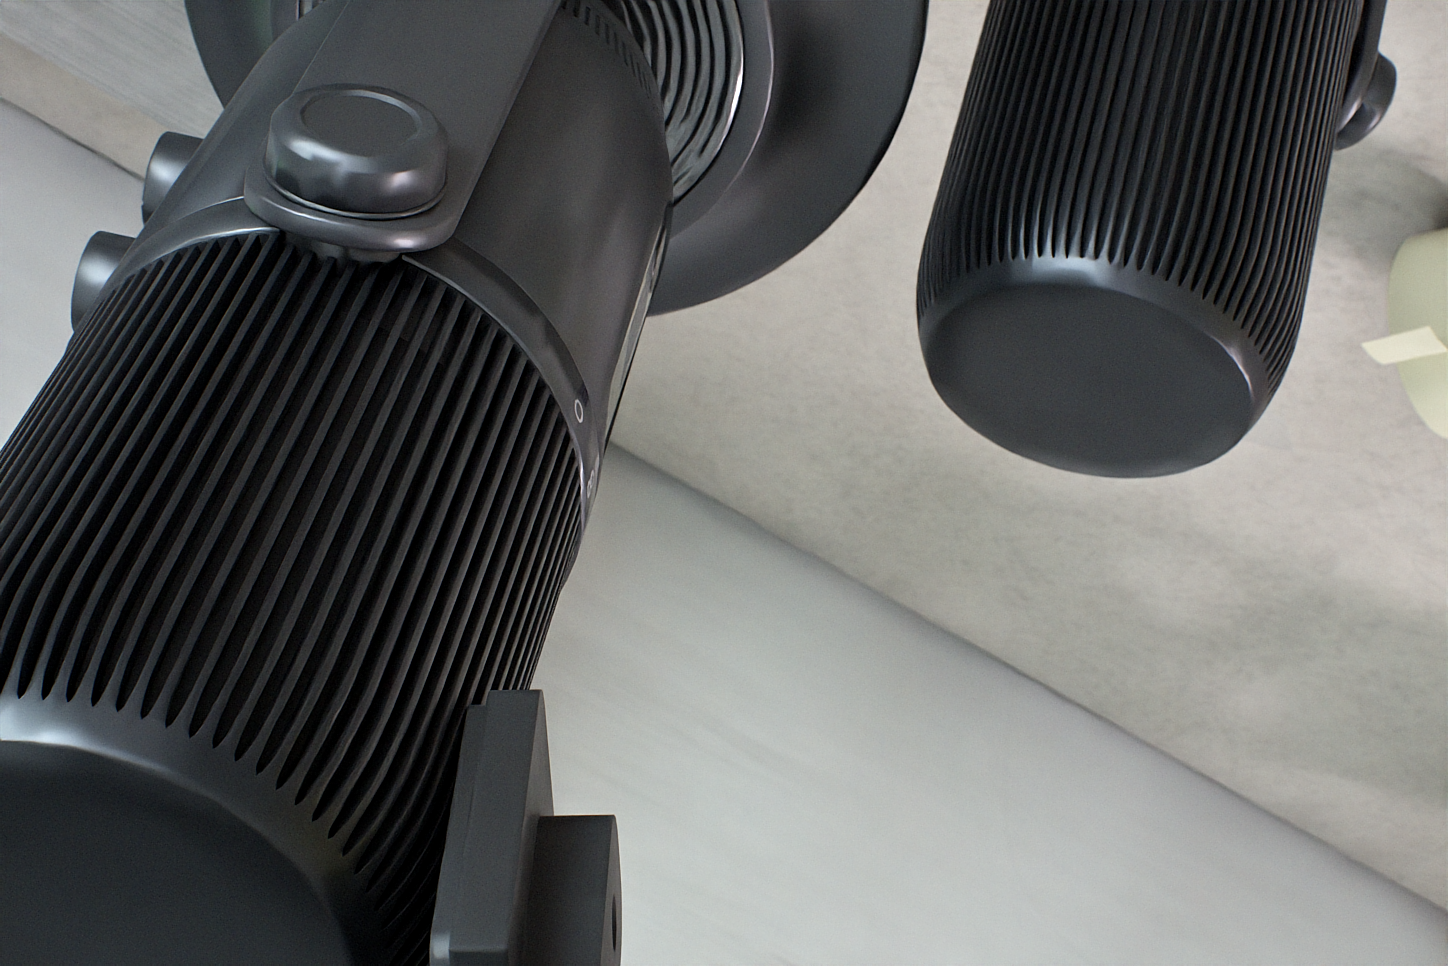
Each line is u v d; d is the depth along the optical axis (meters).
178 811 0.237
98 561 0.251
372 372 0.284
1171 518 0.895
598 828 0.259
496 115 0.319
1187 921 1.033
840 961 0.945
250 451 0.270
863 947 0.952
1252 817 1.067
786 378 0.884
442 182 0.299
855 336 0.854
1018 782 1.012
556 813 0.906
